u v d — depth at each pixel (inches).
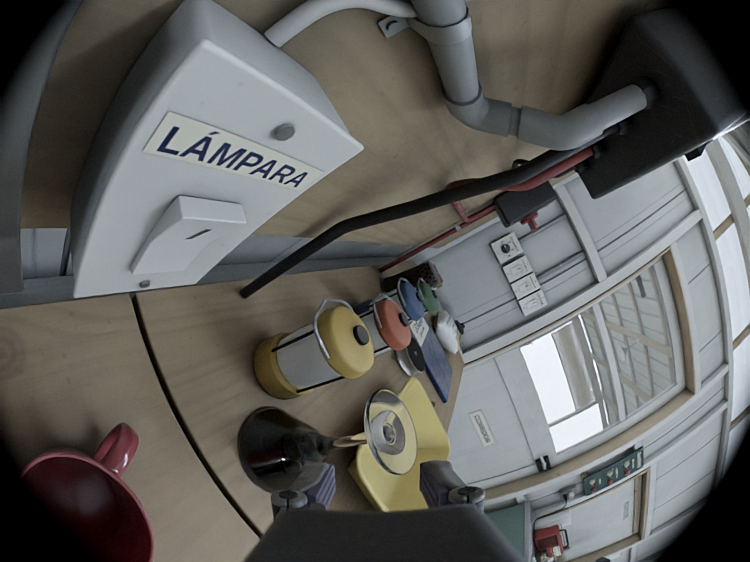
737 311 31.52
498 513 45.84
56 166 2.38
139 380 7.31
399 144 8.44
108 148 2.11
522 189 11.14
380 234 18.97
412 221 19.65
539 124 5.75
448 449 20.07
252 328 13.63
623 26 4.14
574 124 5.36
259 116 2.48
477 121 6.47
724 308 26.07
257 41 2.50
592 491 37.06
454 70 4.44
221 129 2.36
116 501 3.87
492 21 4.11
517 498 45.93
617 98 4.76
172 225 2.91
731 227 26.42
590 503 40.74
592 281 42.67
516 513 42.62
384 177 10.44
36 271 5.93
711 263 29.15
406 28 3.92
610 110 4.93
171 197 2.82
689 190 30.48
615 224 40.12
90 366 5.77
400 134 7.86
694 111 3.04
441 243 42.66
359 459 11.60
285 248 21.26
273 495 2.68
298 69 3.44
